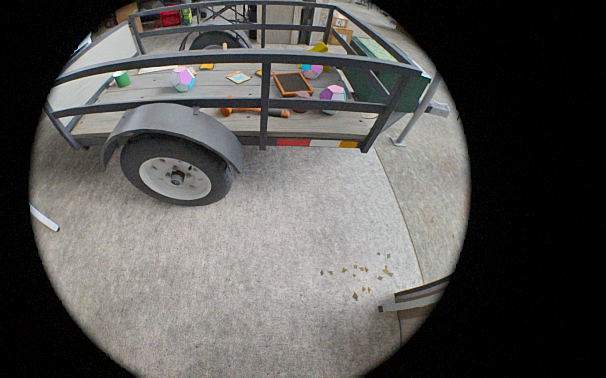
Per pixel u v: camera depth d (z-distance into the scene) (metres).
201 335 0.751
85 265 0.907
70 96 0.865
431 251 0.914
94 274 0.883
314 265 0.911
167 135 0.689
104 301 0.813
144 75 1.203
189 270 0.907
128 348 0.703
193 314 0.798
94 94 1.039
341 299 0.819
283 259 0.931
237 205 1.105
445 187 1.148
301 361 0.688
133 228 1.031
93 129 0.890
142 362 0.675
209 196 0.978
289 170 1.246
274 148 1.362
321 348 0.712
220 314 0.799
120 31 1.160
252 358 0.701
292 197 1.130
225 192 0.942
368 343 0.706
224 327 0.769
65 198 1.148
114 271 0.897
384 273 0.872
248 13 2.424
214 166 0.779
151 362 0.679
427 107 1.143
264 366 0.683
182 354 0.706
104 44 1.038
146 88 1.097
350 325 0.755
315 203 1.104
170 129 0.618
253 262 0.925
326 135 0.843
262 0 1.140
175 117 0.654
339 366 0.664
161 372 0.658
